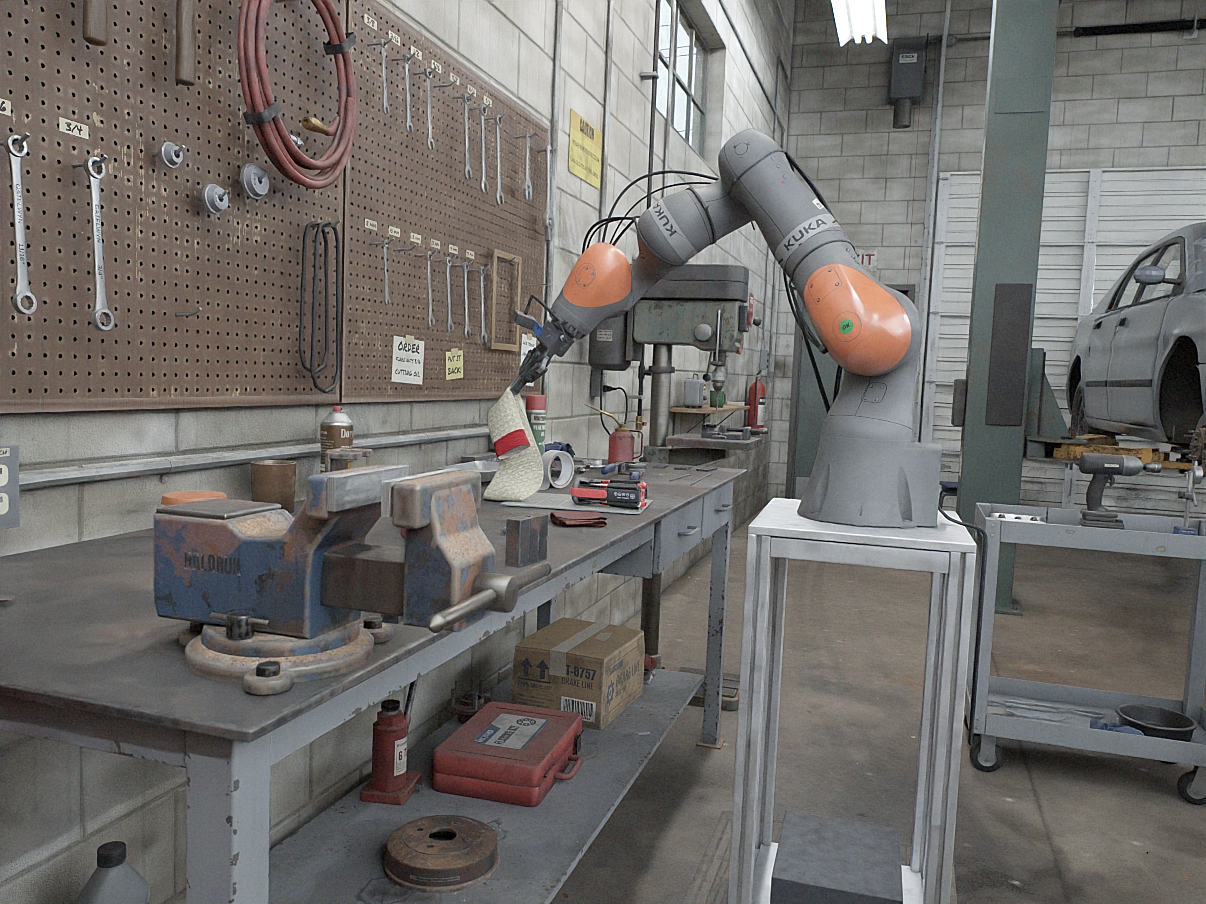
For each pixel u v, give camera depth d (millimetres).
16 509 1295
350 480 836
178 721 751
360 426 2186
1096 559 6726
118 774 1561
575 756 2290
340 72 1878
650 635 3532
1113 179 7859
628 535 1720
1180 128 7696
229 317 1708
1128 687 3813
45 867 1436
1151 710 2988
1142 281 4584
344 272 2042
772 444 8900
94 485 1476
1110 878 2304
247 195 1686
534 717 2368
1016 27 4844
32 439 1366
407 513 795
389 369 2245
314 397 1968
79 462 1450
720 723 3229
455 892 1734
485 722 2321
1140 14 7729
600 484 1984
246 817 795
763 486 8692
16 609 1043
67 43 1350
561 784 2206
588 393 3736
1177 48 7667
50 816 1438
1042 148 4845
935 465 1723
